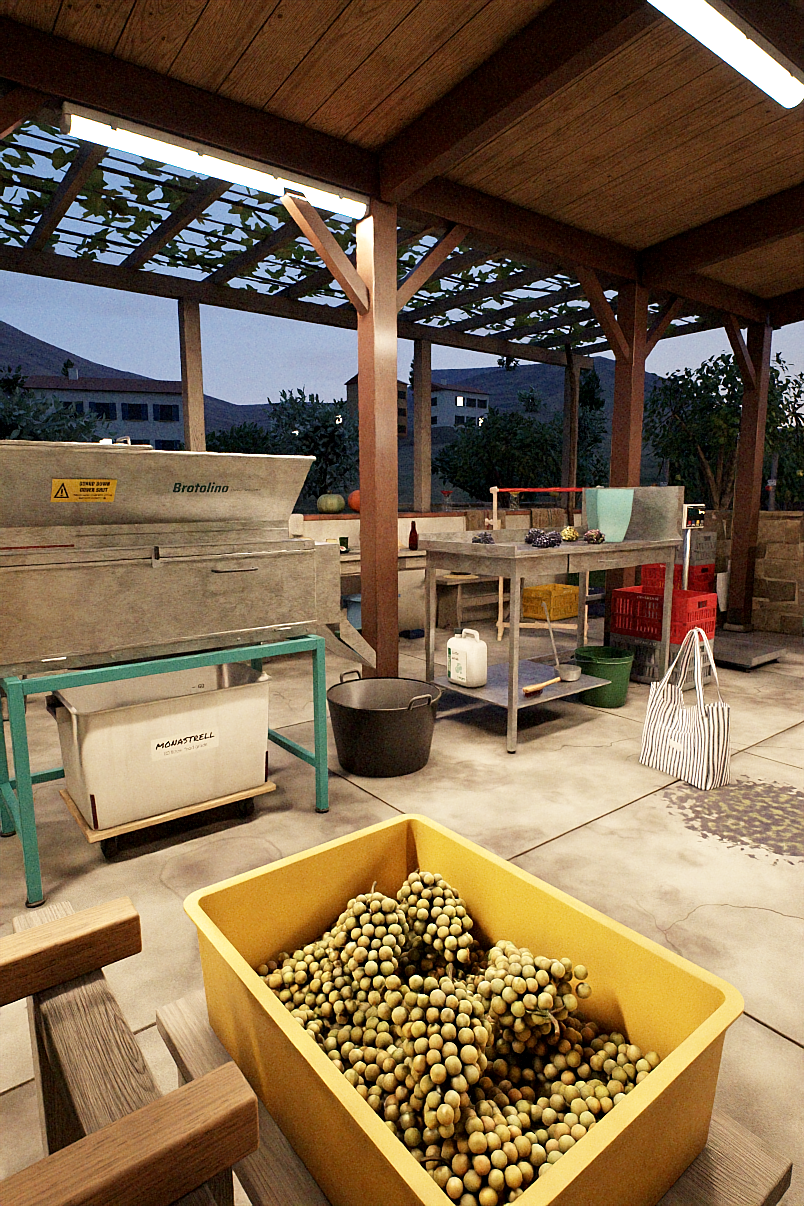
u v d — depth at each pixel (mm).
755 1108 1236
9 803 2085
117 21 2173
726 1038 1399
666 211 3702
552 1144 620
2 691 3955
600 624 6018
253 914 882
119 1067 552
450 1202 468
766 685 4037
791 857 2105
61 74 2235
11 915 1830
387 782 2688
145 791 2097
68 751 2160
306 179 2823
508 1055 753
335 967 859
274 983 822
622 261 4116
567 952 819
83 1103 519
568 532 3660
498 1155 595
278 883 902
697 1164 665
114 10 2128
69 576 1893
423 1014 691
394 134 2872
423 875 924
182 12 2153
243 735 2274
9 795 2141
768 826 2304
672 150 3101
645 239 4050
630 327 4276
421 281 3257
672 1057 589
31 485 1821
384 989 841
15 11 2107
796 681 4120
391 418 3204
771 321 5226
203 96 2518
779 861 2083
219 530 2271
